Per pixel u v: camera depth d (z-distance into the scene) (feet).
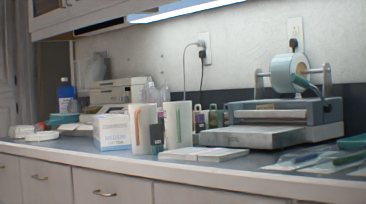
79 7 8.276
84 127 8.307
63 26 8.890
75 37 10.456
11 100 12.765
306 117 5.436
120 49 9.319
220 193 4.497
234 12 7.099
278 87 6.060
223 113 6.706
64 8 8.631
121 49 9.294
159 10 7.410
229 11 7.172
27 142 8.103
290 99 5.914
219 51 7.375
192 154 5.042
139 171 5.302
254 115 5.988
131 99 8.294
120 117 6.345
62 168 6.810
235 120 6.279
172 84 8.234
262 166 4.388
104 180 5.982
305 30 6.190
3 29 12.665
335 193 3.487
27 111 12.886
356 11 5.606
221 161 4.838
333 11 5.851
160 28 8.389
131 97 8.291
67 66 13.404
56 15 8.929
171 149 5.780
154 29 8.513
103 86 8.918
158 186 5.180
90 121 8.608
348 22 5.701
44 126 9.442
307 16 6.151
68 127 8.700
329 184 3.526
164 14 7.520
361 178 3.489
